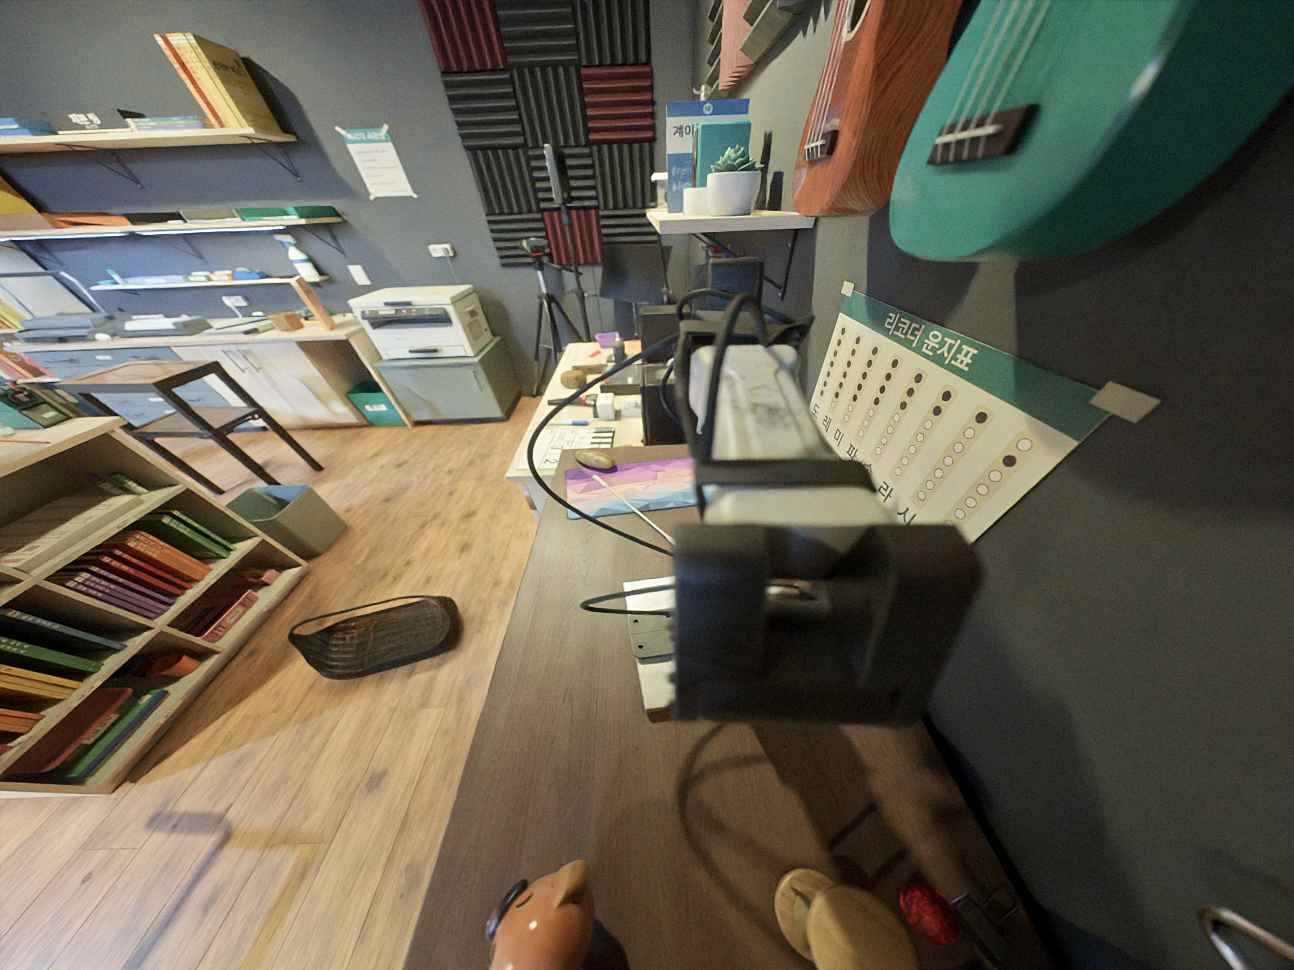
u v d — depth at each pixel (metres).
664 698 0.432
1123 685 0.246
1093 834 0.269
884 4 0.294
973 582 0.117
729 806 0.365
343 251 2.290
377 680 1.247
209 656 1.269
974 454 0.346
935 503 0.398
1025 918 0.303
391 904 0.843
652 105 1.851
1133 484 0.234
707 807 0.365
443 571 1.615
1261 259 0.180
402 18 1.635
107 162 1.965
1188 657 0.214
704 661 0.138
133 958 0.793
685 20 1.656
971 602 0.120
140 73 1.737
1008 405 0.310
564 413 1.308
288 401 2.495
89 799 1.015
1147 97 0.148
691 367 0.264
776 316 0.277
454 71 1.738
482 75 1.742
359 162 1.985
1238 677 0.196
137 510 1.100
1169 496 0.218
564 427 1.225
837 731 0.412
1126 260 0.230
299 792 1.012
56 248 2.248
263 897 0.858
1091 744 0.266
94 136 1.703
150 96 1.792
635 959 0.293
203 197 2.082
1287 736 0.181
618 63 1.726
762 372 0.223
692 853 0.339
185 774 1.053
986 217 0.212
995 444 0.324
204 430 1.733
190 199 2.087
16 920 0.842
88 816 0.986
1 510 1.044
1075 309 0.259
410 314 2.108
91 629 1.115
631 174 2.026
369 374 2.761
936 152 0.238
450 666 1.277
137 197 2.076
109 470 1.149
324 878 0.879
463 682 1.233
